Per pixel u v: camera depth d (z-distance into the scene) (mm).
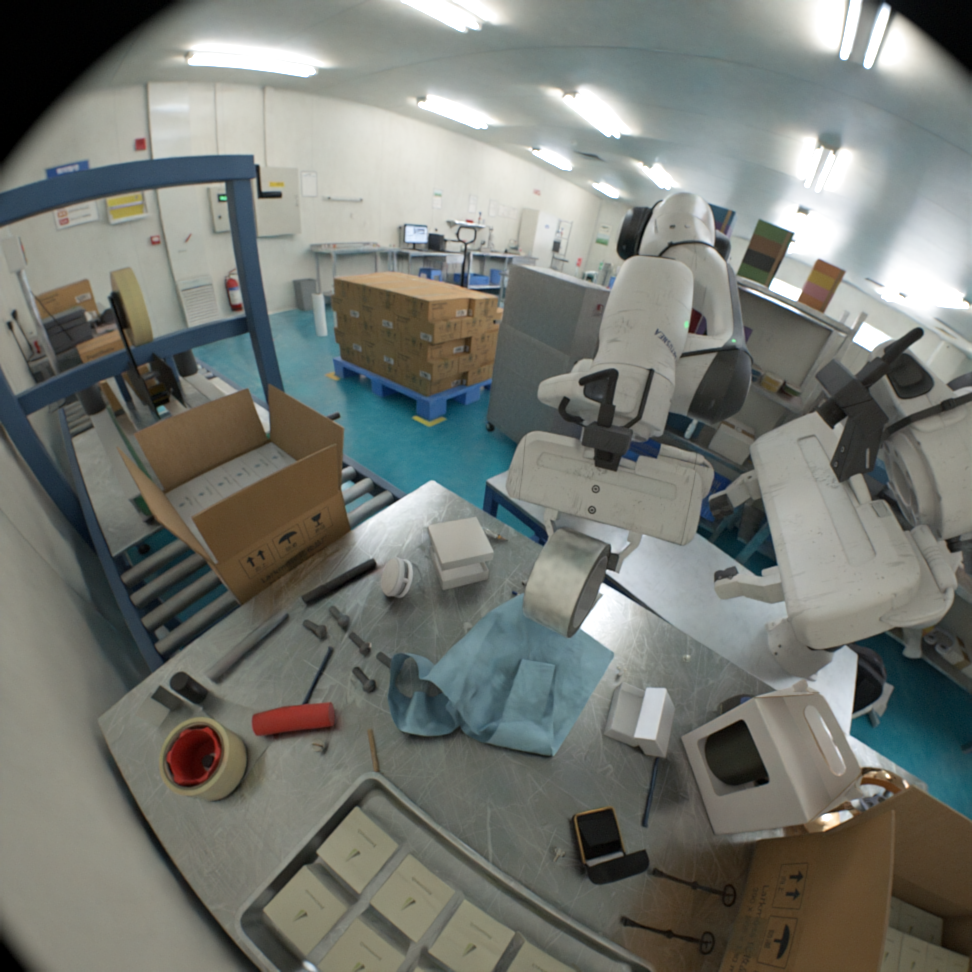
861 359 1362
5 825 109
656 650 597
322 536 712
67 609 469
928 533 145
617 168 4671
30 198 253
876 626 151
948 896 234
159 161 444
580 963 284
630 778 444
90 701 369
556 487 351
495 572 650
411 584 597
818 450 229
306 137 2749
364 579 584
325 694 444
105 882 169
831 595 160
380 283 2142
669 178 4358
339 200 3606
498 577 643
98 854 188
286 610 513
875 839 223
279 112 2320
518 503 967
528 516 957
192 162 507
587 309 1533
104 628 606
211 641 448
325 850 286
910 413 149
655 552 937
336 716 428
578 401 287
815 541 186
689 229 380
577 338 1629
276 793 348
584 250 9212
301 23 1058
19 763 165
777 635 775
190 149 1917
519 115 3076
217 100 1759
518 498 366
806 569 180
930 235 1941
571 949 294
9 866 89
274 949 226
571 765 445
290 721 383
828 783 299
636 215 488
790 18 611
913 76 536
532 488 359
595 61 1592
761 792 340
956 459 130
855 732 1333
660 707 463
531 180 5995
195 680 379
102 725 321
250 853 296
